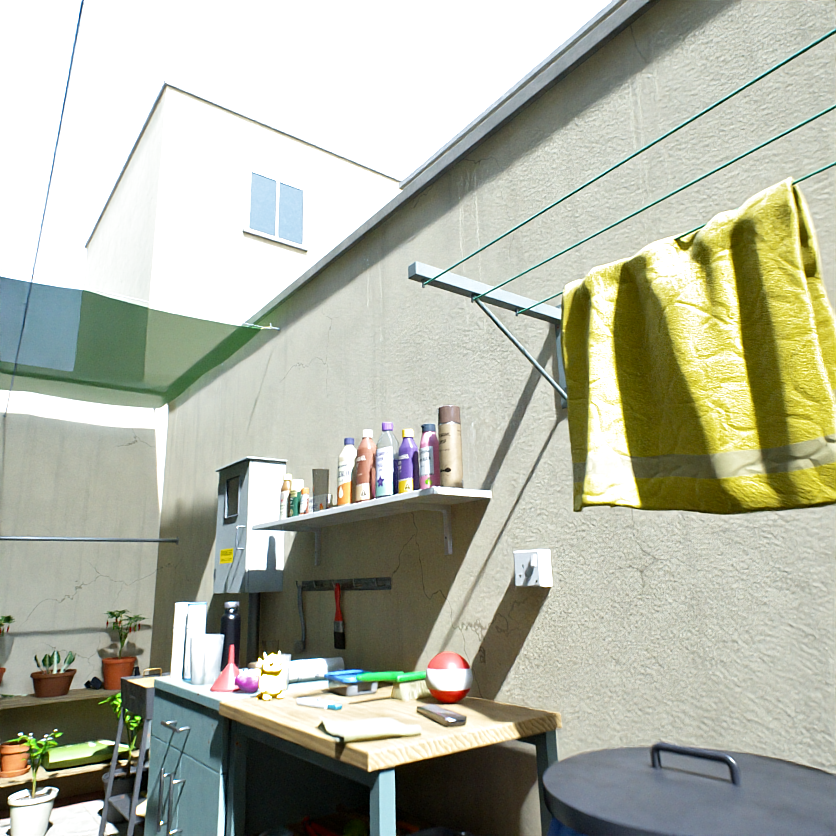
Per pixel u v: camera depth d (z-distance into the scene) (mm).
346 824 1620
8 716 3570
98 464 4114
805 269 1051
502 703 1612
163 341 3045
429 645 1901
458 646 1801
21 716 3604
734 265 1118
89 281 14838
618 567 1421
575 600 1502
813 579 1111
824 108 1198
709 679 1231
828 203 1171
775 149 1262
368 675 1645
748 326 1088
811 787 896
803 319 1009
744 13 1353
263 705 1676
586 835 837
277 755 1820
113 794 3214
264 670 1767
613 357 1285
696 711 1243
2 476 3794
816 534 1116
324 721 1357
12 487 3812
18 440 3882
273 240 11351
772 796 858
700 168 1387
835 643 1073
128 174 12623
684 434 1134
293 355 2926
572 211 1668
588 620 1467
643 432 1229
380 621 2115
